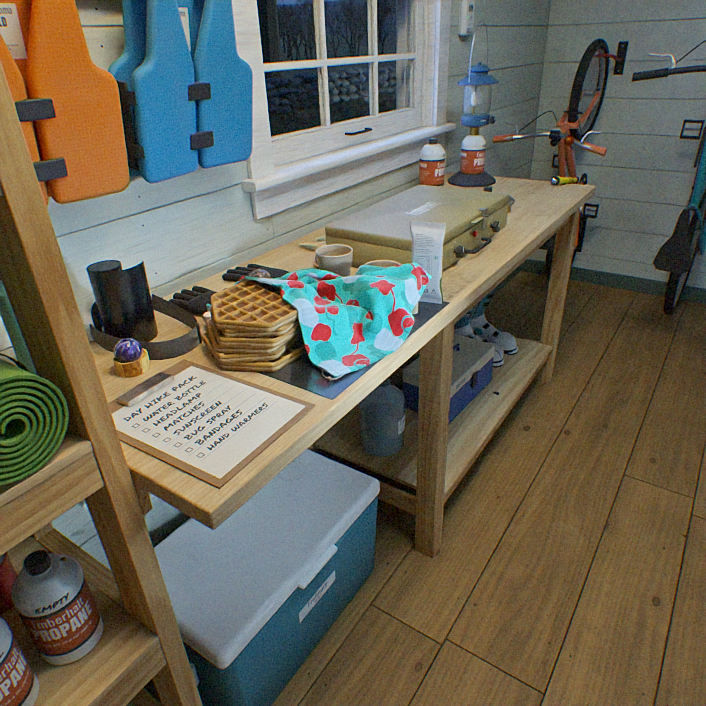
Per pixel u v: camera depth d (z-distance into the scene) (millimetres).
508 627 1517
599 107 3095
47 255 615
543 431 2263
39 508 687
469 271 1418
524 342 2505
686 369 2639
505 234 1674
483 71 2066
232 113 1270
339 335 1049
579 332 3002
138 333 1109
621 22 2924
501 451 2163
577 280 3624
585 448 2161
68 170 1007
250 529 1395
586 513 1868
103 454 744
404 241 1342
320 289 1154
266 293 1073
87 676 874
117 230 1221
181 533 1392
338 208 1889
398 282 1094
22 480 661
